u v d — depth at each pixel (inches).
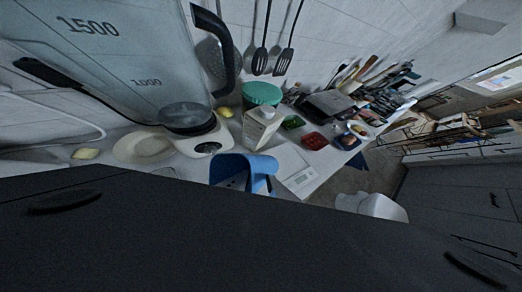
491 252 24.66
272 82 18.01
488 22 23.96
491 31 28.05
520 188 32.51
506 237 25.58
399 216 32.11
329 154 17.42
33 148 9.90
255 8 8.68
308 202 43.62
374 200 34.00
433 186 46.29
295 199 2.58
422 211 39.27
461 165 49.39
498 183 36.30
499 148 44.80
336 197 47.34
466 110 120.20
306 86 24.89
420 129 107.09
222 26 4.22
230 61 5.56
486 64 33.22
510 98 99.15
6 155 9.25
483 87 108.09
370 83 34.40
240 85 15.37
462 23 29.86
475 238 27.65
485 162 45.67
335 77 27.72
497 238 26.06
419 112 136.56
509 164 40.20
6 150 9.24
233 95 16.56
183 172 11.41
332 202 45.74
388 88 47.14
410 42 29.47
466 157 48.67
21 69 5.88
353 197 44.07
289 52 12.36
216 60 9.64
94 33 2.31
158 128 12.94
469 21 26.99
